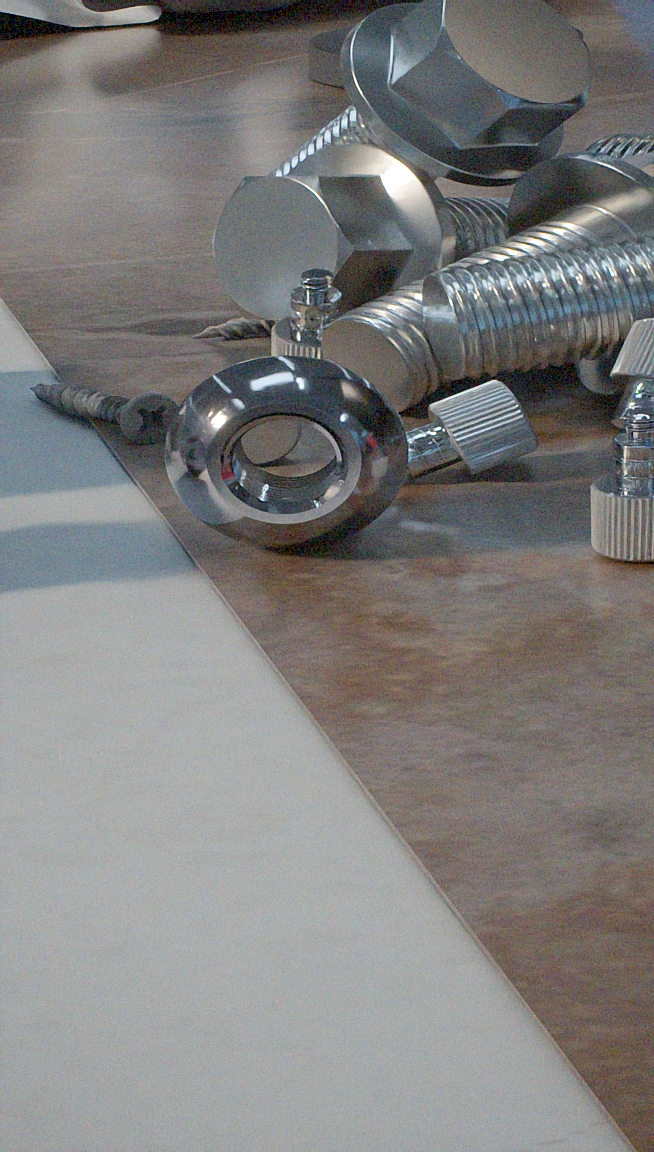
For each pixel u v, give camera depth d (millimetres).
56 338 438
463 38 405
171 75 640
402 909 258
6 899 263
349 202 409
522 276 377
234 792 283
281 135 575
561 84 410
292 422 373
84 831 276
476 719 295
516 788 279
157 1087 231
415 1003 242
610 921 252
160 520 361
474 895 258
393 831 274
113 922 258
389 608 326
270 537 340
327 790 283
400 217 413
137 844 273
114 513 364
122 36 690
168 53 666
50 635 325
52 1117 227
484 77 403
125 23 703
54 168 553
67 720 302
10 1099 230
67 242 496
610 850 266
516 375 411
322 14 710
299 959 250
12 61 663
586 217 407
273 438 374
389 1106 227
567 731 292
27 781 287
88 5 684
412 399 390
